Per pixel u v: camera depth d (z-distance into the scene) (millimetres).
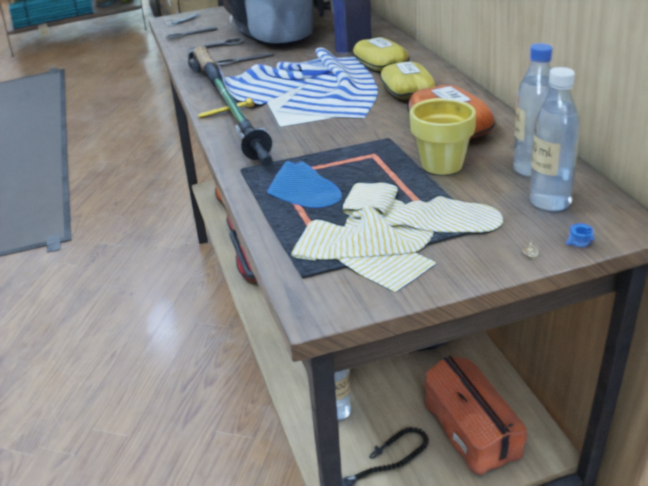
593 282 1084
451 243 1029
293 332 894
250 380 1898
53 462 1694
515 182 1159
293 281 981
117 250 2452
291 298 950
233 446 1714
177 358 1985
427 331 1025
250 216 1125
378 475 1348
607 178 1160
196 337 2054
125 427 1782
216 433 1751
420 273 972
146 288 2262
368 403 1505
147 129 3258
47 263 2414
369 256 1005
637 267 1048
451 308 927
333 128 1366
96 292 2260
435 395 1420
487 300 940
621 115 1087
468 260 993
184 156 2276
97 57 4182
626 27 1023
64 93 3722
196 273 2311
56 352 2032
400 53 1573
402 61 1576
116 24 4731
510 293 947
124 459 1695
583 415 1387
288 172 1190
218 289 2234
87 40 4490
